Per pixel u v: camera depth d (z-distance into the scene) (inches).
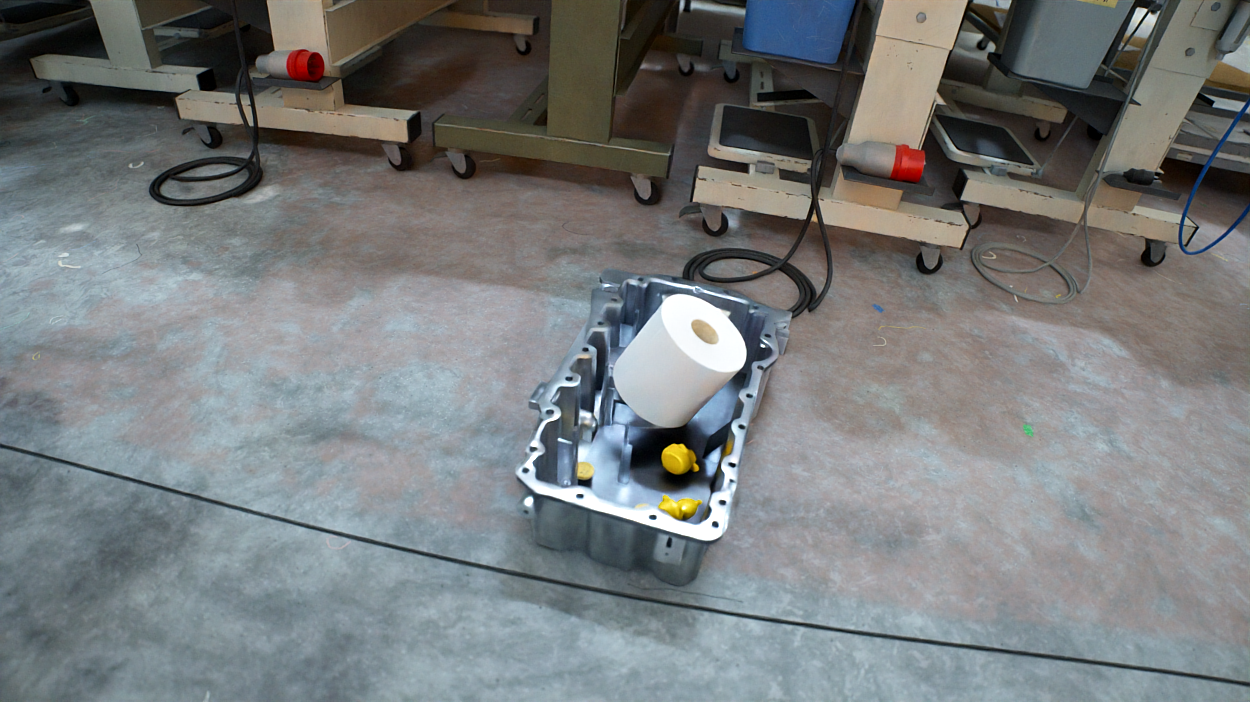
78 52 76.74
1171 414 39.79
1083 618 27.88
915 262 51.50
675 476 32.55
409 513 29.63
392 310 40.87
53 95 65.00
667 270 47.05
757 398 34.85
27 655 22.38
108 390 33.24
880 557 29.95
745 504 31.81
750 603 27.69
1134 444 37.26
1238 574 30.25
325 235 46.90
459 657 24.70
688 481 32.38
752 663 25.57
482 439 33.51
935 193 62.50
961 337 44.18
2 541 25.77
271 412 33.39
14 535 26.05
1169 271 55.71
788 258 47.73
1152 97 47.06
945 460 35.09
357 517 29.13
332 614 25.41
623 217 52.40
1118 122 46.73
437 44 85.84
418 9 62.71
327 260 44.48
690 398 31.57
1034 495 33.55
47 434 30.47
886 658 26.03
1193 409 40.39
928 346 43.01
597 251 48.17
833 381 39.41
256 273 42.65
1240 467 36.40
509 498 30.87
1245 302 52.77
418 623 25.59
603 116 49.75
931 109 42.49
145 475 29.37
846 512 31.88
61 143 56.01
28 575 24.77
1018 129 82.48
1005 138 64.49
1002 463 35.23
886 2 38.77
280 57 47.96
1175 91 46.48
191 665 22.99
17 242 43.14
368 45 54.57
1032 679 25.51
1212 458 36.83
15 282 39.60
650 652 25.63
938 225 46.85
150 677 22.42
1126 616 28.05
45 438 30.27
